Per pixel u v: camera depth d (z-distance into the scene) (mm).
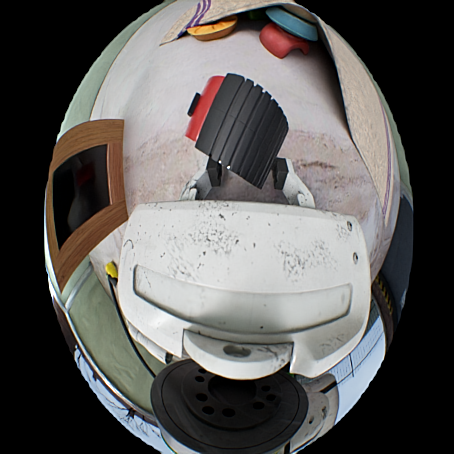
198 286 53
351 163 99
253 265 51
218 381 52
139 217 70
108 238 227
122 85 79
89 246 83
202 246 57
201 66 89
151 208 71
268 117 55
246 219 59
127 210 178
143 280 56
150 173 149
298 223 55
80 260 58
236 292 50
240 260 53
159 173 148
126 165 147
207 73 94
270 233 55
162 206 70
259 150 65
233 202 64
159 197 161
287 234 54
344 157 100
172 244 59
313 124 99
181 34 53
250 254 53
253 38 61
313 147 110
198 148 65
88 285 339
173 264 56
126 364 310
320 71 58
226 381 53
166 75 92
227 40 67
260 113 53
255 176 75
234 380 54
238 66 87
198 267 54
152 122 121
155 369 466
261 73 87
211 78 52
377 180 77
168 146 133
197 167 141
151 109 113
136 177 153
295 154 119
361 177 98
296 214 56
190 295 52
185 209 66
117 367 224
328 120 90
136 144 133
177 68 88
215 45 72
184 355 449
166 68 86
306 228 53
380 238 112
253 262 51
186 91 105
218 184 102
